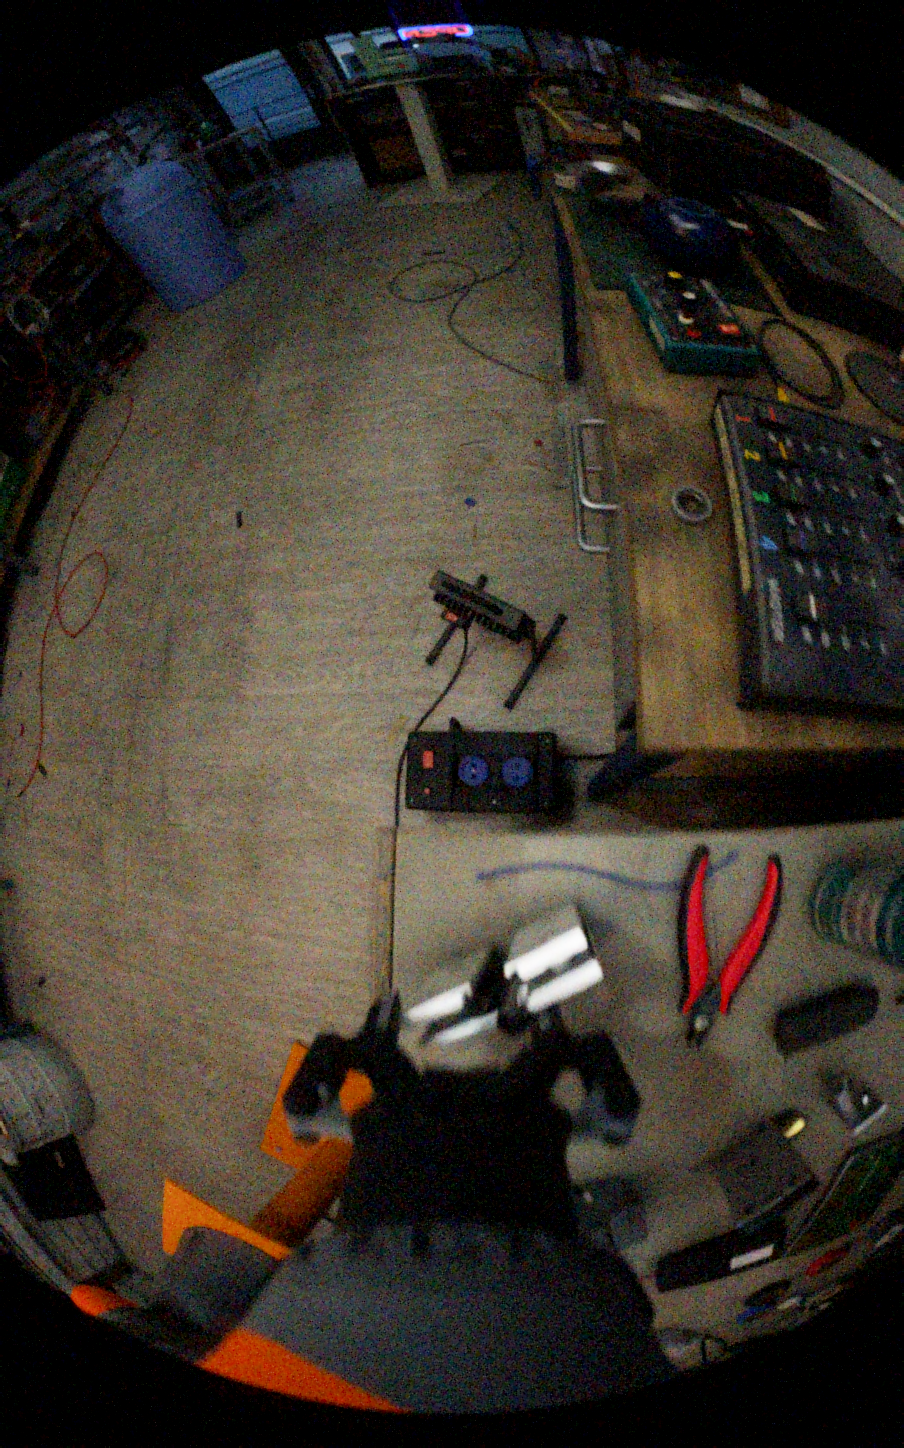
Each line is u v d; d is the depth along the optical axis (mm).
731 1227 240
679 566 360
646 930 320
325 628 1289
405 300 1509
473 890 344
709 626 349
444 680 1214
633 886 328
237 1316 263
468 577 1251
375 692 1236
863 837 301
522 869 340
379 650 1254
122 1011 1201
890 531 286
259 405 1501
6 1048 1000
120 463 1594
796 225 327
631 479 379
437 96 1051
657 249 390
